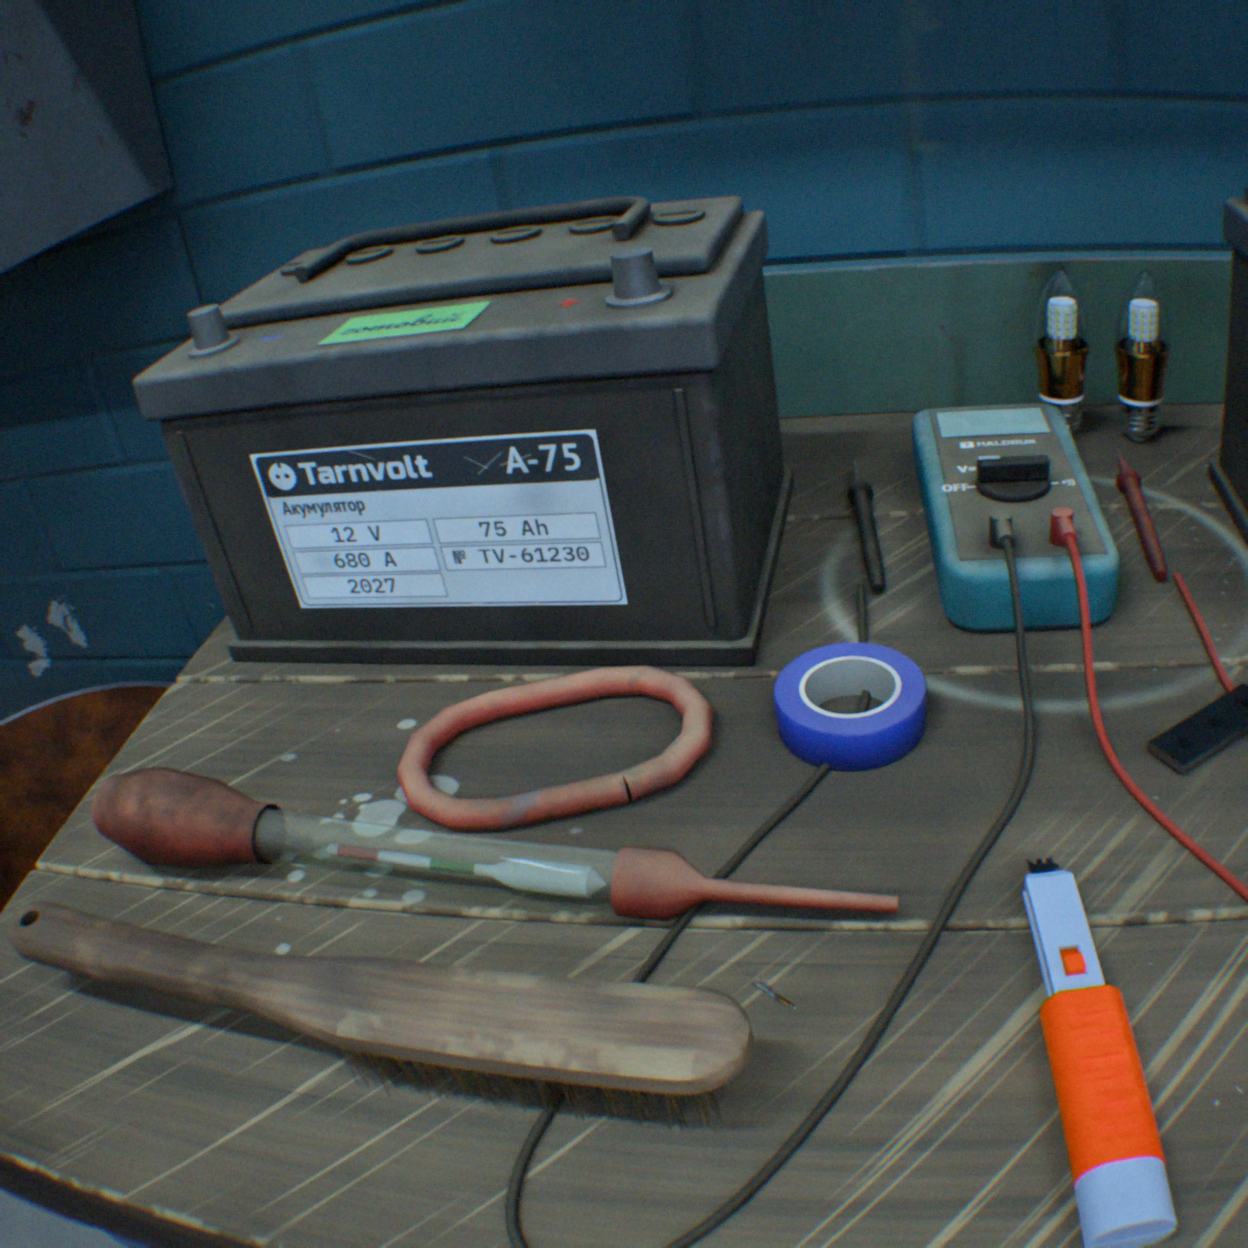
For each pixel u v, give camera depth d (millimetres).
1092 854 366
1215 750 392
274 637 551
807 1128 292
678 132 646
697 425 438
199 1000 330
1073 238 638
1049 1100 288
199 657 573
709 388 429
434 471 474
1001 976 330
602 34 618
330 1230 281
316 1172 299
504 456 463
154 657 977
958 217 645
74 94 589
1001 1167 272
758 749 445
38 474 882
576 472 460
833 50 603
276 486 497
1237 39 542
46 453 866
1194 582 496
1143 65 567
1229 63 552
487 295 480
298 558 518
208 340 480
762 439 548
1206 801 376
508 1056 287
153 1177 298
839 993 336
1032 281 642
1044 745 419
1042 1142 276
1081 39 568
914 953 344
